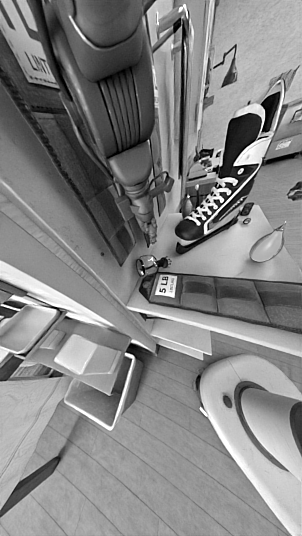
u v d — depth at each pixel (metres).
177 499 0.597
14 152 0.126
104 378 0.391
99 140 0.111
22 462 0.552
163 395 0.776
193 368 0.827
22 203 0.133
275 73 2.706
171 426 0.704
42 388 0.570
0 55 0.098
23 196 0.131
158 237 0.563
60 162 0.132
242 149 0.297
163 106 0.491
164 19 0.380
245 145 0.291
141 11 0.074
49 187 0.150
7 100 0.123
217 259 0.402
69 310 0.340
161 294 0.317
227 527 0.554
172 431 0.694
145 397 0.785
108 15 0.067
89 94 0.093
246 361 0.623
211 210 0.360
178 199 1.189
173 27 0.321
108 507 0.618
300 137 2.806
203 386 0.598
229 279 0.320
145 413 0.747
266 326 0.258
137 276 0.400
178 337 0.589
